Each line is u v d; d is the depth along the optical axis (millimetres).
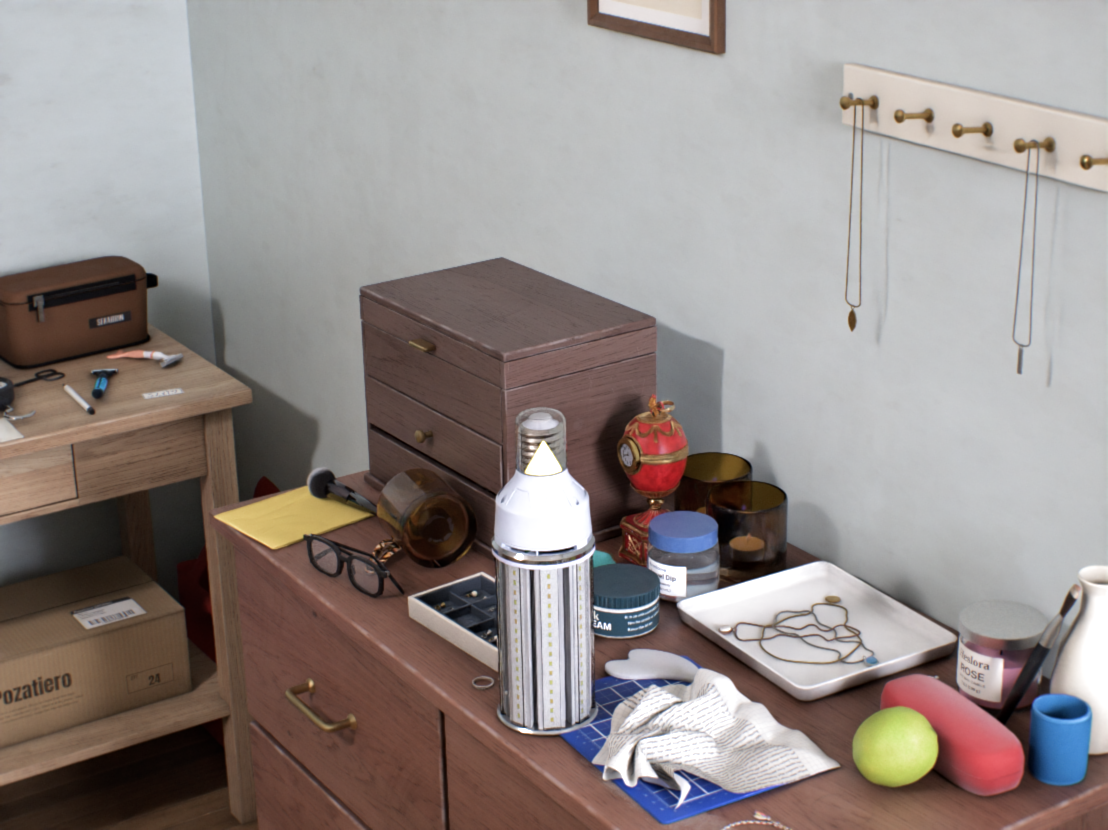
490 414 2057
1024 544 1853
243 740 3165
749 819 1626
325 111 2898
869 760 1642
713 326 2198
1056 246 1739
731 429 2211
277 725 2257
